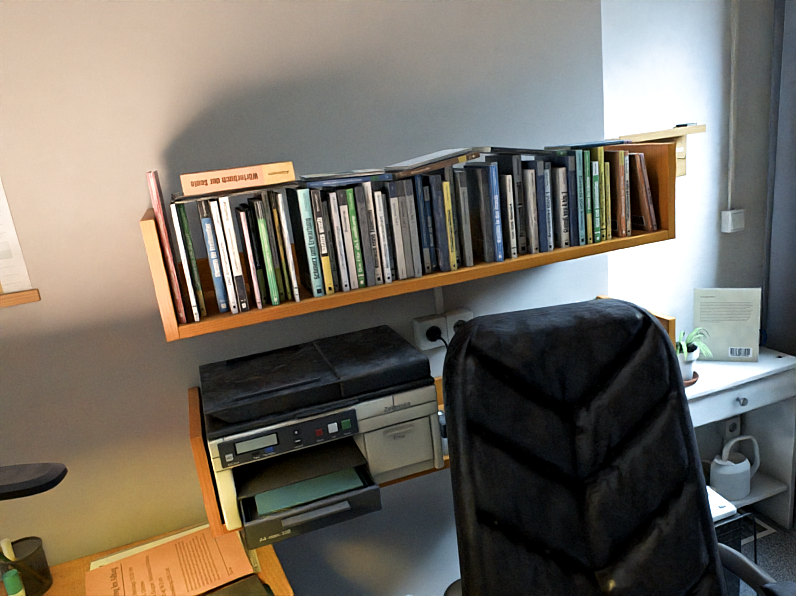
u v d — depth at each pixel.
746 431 2.345
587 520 1.217
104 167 1.222
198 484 1.425
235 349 1.386
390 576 1.656
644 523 1.225
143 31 1.194
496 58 1.442
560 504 1.193
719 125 2.054
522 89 1.481
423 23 1.369
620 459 1.224
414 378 1.213
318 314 1.433
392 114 1.389
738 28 1.982
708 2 1.938
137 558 1.292
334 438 1.173
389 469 1.232
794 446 2.163
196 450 1.130
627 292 2.077
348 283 1.177
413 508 1.634
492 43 1.431
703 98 2.010
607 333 1.204
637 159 1.335
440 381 1.559
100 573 1.259
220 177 1.066
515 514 1.178
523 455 1.223
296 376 1.208
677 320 2.176
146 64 1.207
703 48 1.968
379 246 1.195
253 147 1.306
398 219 1.186
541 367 1.199
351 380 1.169
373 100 1.368
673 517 1.198
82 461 1.328
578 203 1.305
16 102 1.150
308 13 1.285
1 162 1.163
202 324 1.085
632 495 1.197
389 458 1.226
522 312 1.275
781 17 1.980
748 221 2.186
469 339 1.213
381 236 1.179
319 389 1.164
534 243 1.298
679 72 1.958
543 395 1.229
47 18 1.138
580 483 1.245
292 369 1.248
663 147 1.343
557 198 1.305
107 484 1.356
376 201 1.161
